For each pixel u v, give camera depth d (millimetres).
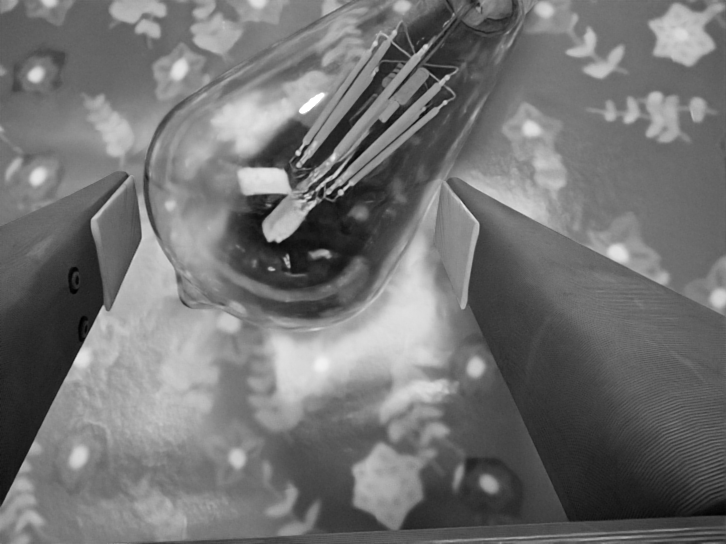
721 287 162
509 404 159
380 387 161
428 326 163
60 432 163
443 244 135
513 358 95
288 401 159
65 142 177
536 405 86
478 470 156
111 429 162
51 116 178
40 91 180
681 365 68
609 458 66
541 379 84
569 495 75
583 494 72
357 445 158
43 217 102
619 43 175
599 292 85
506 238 105
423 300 165
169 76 178
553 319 83
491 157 170
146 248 170
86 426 163
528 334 89
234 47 176
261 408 160
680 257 163
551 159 169
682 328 76
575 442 74
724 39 174
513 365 95
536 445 87
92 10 185
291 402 159
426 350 162
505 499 155
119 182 124
